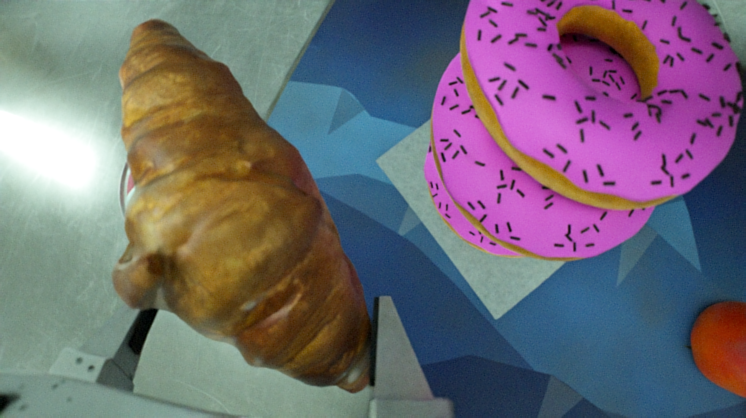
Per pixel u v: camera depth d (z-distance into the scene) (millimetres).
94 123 311
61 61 341
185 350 255
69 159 309
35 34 360
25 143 326
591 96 96
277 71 287
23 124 333
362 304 120
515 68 101
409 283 242
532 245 132
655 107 96
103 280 277
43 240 297
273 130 117
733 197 217
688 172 92
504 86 104
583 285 225
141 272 80
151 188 91
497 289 228
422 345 233
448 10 275
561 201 128
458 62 148
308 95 276
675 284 214
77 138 312
